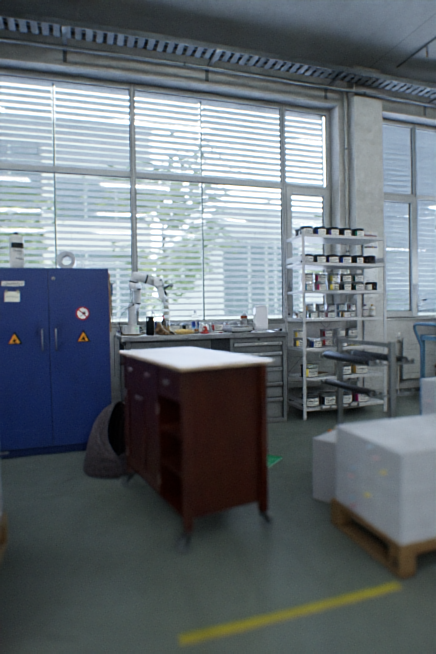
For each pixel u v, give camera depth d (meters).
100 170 4.773
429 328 5.960
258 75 4.877
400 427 2.217
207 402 2.099
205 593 1.748
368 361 2.826
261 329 4.634
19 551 2.070
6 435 3.395
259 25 4.546
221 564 1.952
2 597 1.724
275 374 4.435
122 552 2.061
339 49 4.992
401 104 5.734
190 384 2.031
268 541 2.143
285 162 5.433
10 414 3.400
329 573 1.866
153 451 2.412
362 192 5.397
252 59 4.745
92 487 2.845
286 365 4.843
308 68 4.949
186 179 5.064
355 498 2.137
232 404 2.164
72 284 3.515
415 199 6.015
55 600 1.708
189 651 1.439
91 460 3.027
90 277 3.556
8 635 1.512
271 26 4.565
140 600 1.708
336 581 1.808
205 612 1.634
